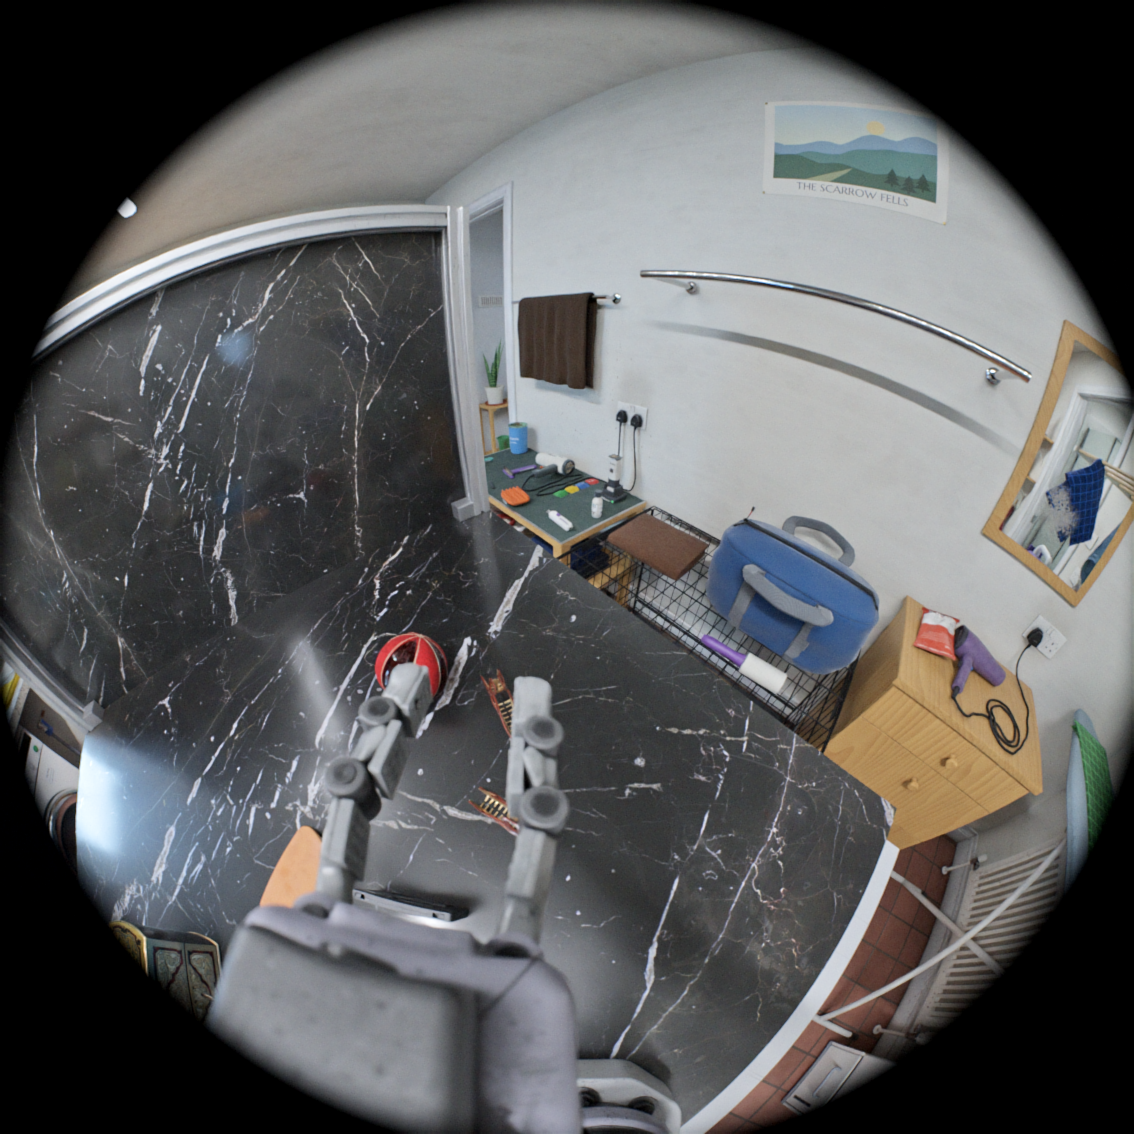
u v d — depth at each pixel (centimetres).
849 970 44.1
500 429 301.3
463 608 55.2
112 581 25.2
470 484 71.5
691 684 45.3
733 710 41.9
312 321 35.7
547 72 35.4
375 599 55.8
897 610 78.4
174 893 12.4
